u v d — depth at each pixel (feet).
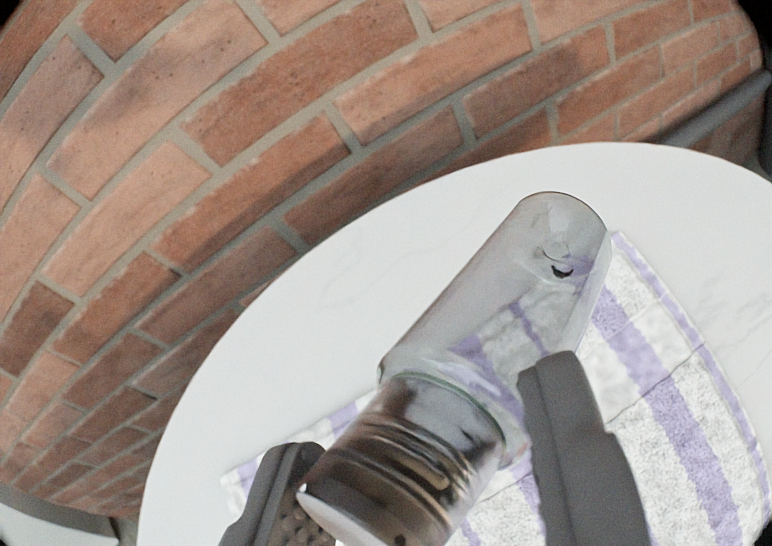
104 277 1.336
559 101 1.529
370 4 1.012
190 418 1.048
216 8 0.857
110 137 0.984
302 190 1.438
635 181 0.832
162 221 1.289
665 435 0.600
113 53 0.812
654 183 0.809
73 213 1.091
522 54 1.303
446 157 1.570
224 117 1.115
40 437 1.834
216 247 1.454
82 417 1.877
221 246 1.461
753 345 0.579
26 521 2.558
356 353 0.937
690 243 0.724
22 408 1.592
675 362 0.644
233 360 1.068
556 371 0.210
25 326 1.283
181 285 1.529
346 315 0.988
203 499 0.928
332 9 0.992
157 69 0.911
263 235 1.513
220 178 1.270
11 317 1.219
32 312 1.261
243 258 1.554
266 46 1.008
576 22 1.245
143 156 1.092
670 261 0.733
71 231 1.138
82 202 1.090
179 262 1.431
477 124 1.485
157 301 1.535
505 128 1.560
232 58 0.987
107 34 0.761
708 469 0.527
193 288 1.557
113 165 1.051
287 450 0.271
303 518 0.238
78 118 0.896
